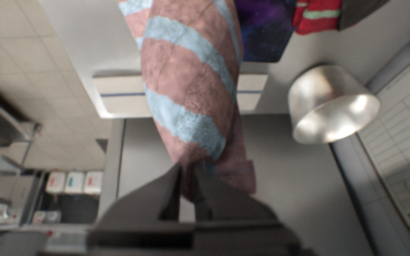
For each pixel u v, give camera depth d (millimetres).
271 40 348
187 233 55
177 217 110
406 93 380
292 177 528
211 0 173
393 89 405
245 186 134
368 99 371
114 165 524
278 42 352
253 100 474
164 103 147
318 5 261
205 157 135
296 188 512
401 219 395
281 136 596
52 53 1341
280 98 489
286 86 454
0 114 1505
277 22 318
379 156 443
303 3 283
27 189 2706
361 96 390
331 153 573
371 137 464
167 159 540
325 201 494
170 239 55
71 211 3313
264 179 522
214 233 56
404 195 388
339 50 372
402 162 391
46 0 262
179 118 139
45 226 2520
